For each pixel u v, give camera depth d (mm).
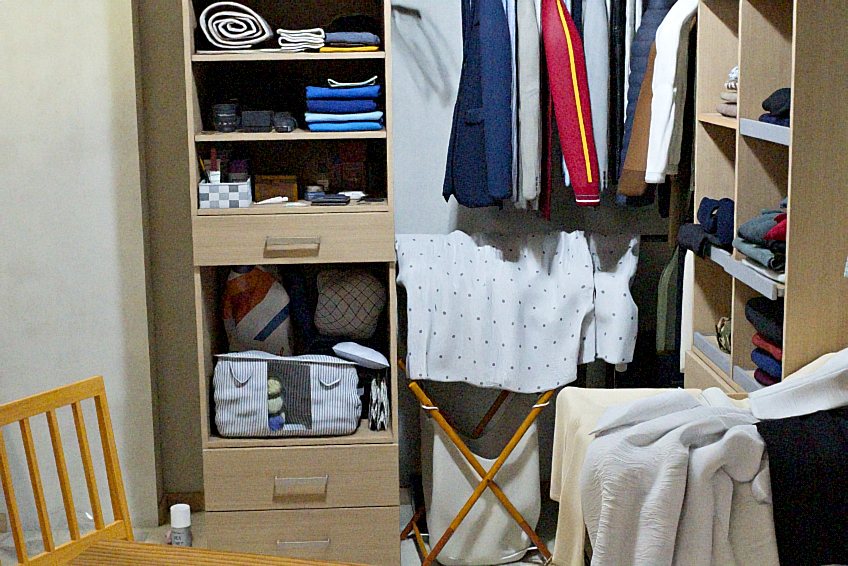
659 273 5012
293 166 4687
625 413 2610
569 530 2743
